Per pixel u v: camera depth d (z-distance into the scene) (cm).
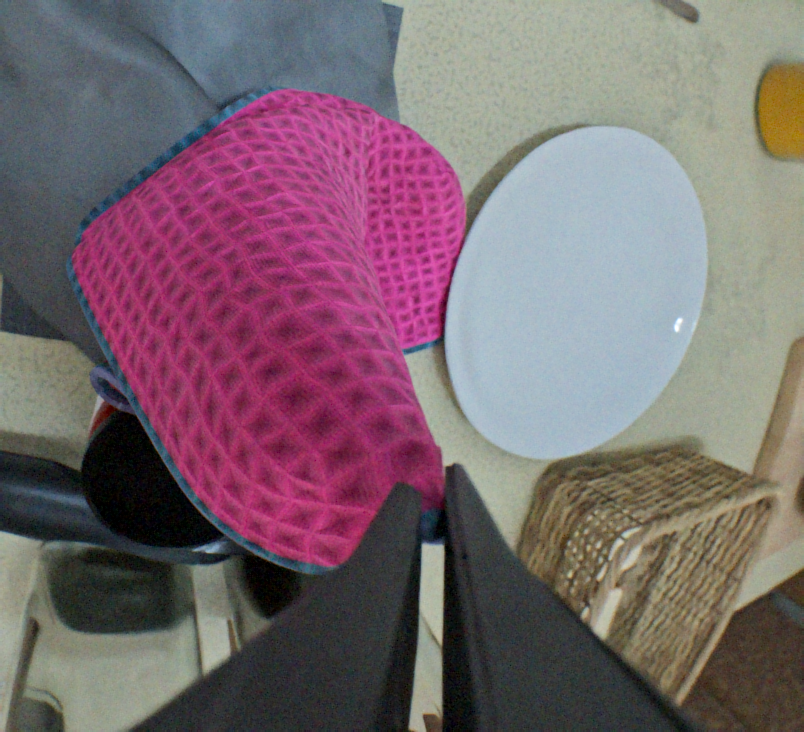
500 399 29.8
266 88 22.3
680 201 31.3
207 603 27.9
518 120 29.1
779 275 38.1
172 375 12.0
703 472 31.2
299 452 8.7
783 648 82.7
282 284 11.6
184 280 13.1
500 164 29.1
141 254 14.9
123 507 17.9
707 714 71.0
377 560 5.4
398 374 10.1
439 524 7.0
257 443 9.3
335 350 9.9
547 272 30.1
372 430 8.3
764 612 95.8
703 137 33.4
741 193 35.3
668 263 32.5
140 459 17.8
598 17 29.9
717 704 73.0
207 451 10.4
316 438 8.6
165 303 13.2
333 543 9.1
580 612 25.5
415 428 8.6
